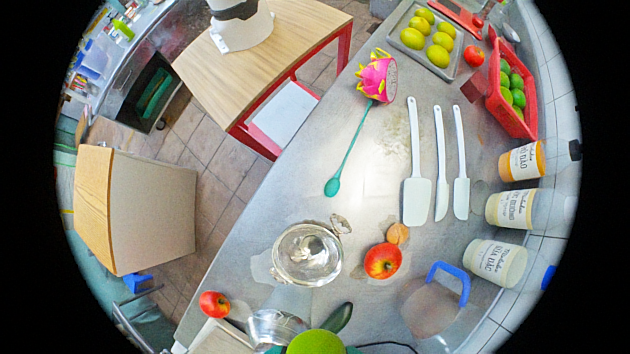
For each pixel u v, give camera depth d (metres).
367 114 0.366
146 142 1.325
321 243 0.302
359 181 0.343
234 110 0.385
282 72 0.402
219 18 0.308
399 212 0.328
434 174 0.337
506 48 0.305
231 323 0.286
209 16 0.991
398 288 0.295
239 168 1.229
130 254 0.504
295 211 0.338
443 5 0.415
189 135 1.300
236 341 0.227
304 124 0.367
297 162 0.354
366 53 0.395
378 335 0.269
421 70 0.383
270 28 0.417
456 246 0.302
